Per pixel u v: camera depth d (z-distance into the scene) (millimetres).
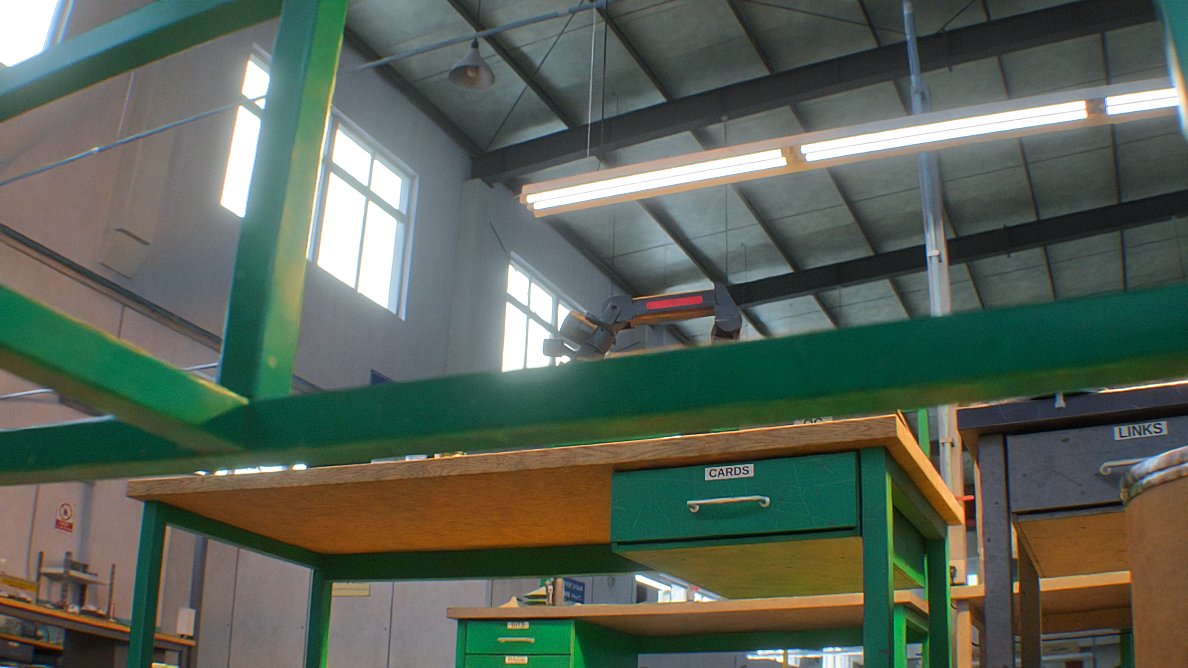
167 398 702
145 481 2643
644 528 2104
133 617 2578
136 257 10352
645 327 21434
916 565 2428
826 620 4268
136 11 1008
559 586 4701
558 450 2197
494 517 2637
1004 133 4438
